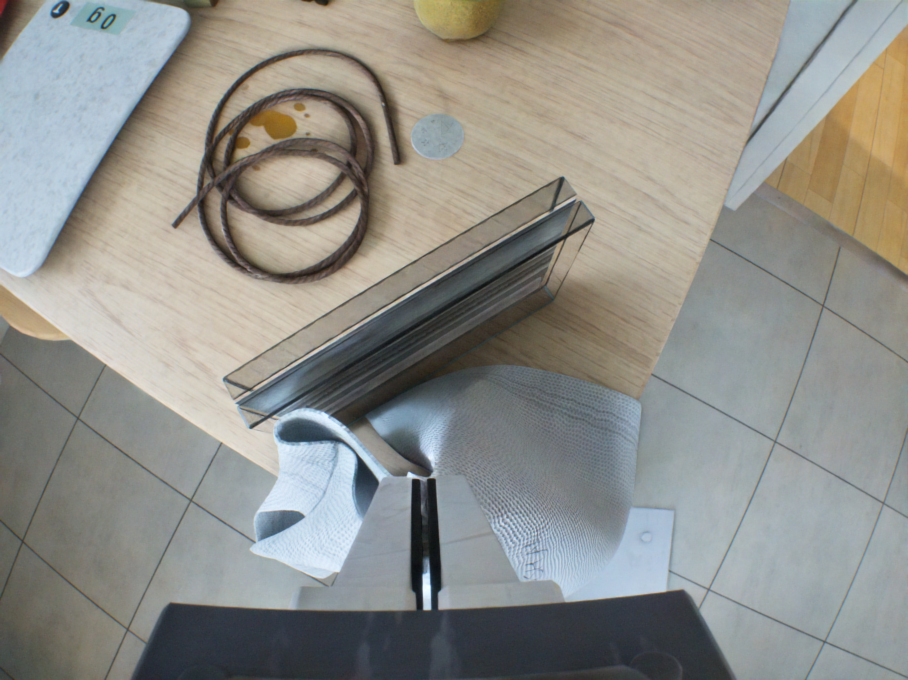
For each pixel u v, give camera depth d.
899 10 0.535
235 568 1.025
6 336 1.122
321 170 0.361
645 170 0.358
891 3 0.534
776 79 0.792
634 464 0.333
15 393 1.096
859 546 1.006
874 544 1.005
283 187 0.359
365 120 0.368
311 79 0.375
